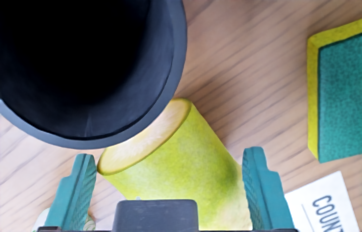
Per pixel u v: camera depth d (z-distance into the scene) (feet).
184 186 0.693
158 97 0.465
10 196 0.993
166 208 0.440
